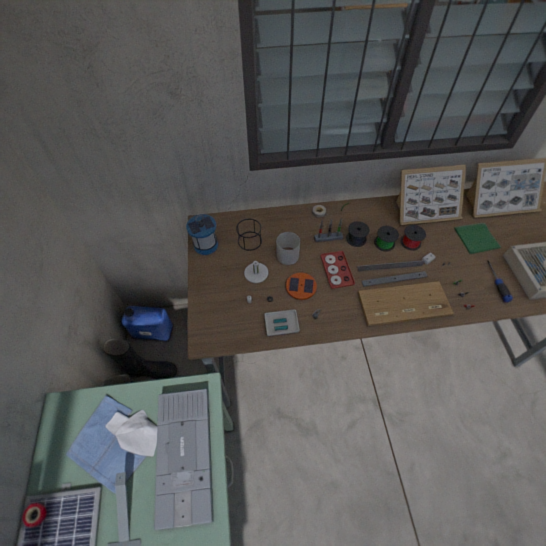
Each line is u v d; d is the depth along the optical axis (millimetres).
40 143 1335
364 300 1421
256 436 1944
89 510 1116
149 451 1225
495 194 1658
